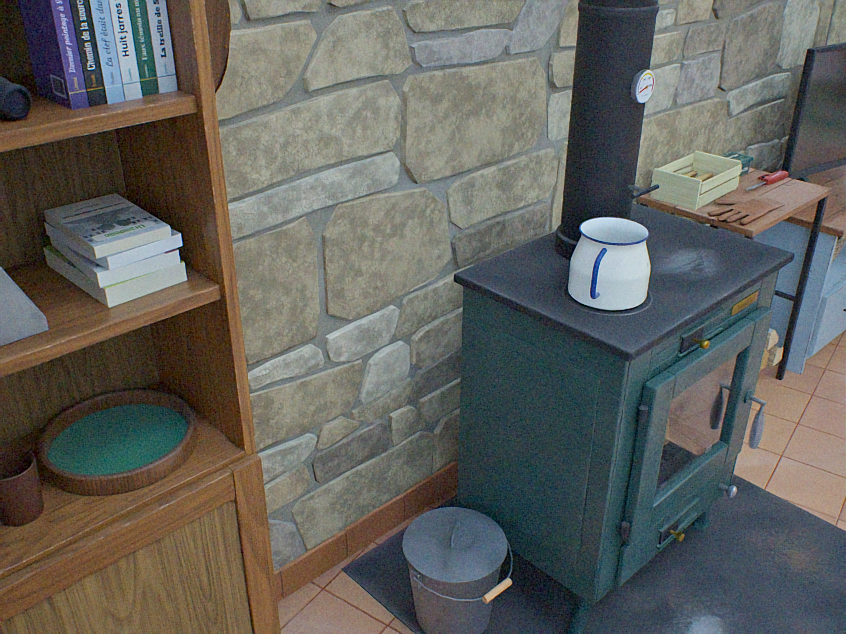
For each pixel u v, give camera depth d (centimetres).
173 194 125.7
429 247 199.5
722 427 197.1
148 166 128.9
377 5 165.4
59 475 127.4
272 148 158.5
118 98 107.6
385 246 189.4
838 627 197.7
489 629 197.1
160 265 121.6
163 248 121.7
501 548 187.9
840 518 230.8
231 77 147.2
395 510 224.8
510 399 179.8
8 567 115.1
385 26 166.6
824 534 224.9
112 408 147.0
